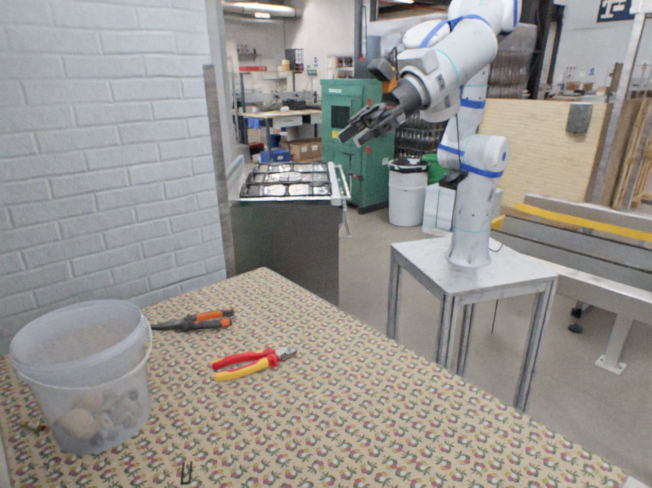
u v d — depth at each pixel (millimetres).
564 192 4073
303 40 11882
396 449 687
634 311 2071
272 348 942
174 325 1008
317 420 746
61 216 1511
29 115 1367
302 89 12465
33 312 1541
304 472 649
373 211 4830
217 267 1999
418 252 1552
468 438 706
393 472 647
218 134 1807
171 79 1620
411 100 835
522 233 3623
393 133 4668
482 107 1305
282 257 2195
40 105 1379
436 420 743
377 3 9777
